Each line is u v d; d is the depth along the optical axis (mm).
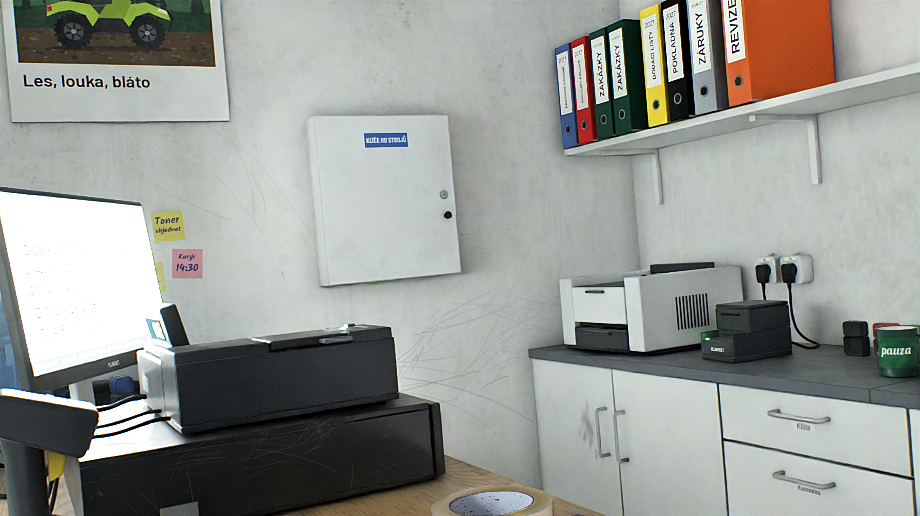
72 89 2155
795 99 1997
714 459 2055
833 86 1904
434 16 2630
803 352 2187
